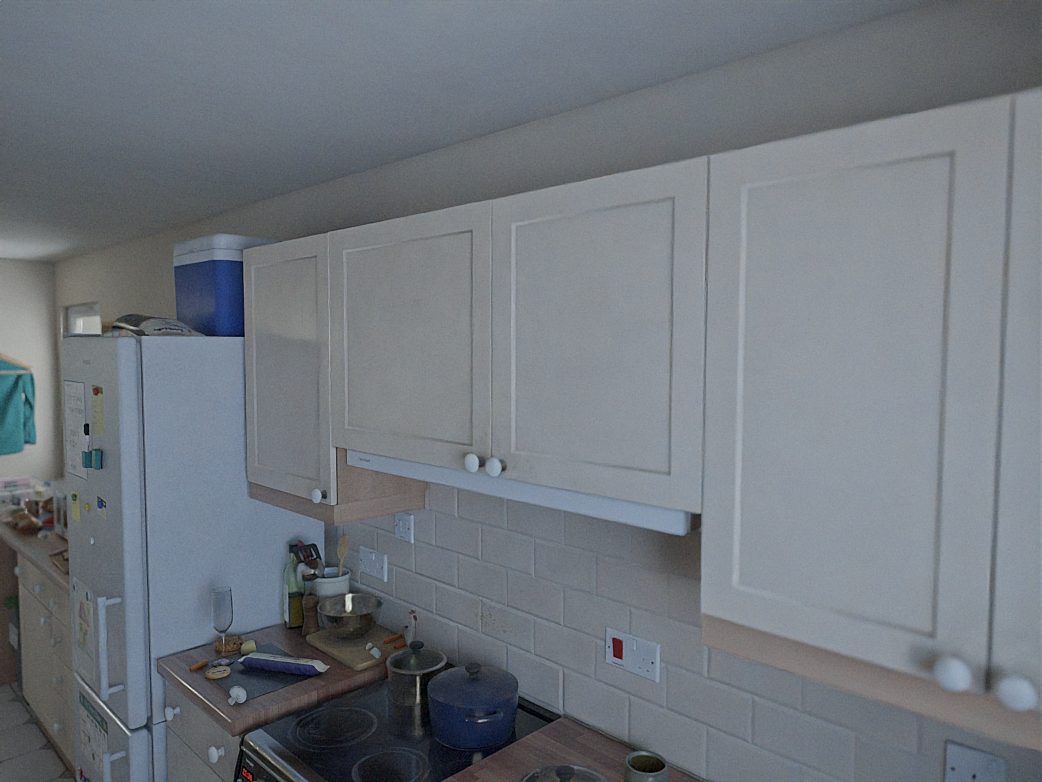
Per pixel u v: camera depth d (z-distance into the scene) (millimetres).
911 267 942
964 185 891
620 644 1668
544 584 1849
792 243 1050
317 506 2022
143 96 1649
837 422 1016
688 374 1172
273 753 1664
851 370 1000
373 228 1766
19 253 4492
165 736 2201
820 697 1363
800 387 1050
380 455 1843
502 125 1856
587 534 1743
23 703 3742
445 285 1595
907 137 934
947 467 917
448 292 1588
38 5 1209
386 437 1764
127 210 3045
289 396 2102
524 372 1437
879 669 992
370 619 2215
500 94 1628
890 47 1240
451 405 1597
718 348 1133
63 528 3302
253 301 2229
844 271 1001
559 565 1810
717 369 1136
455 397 1587
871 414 984
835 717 1345
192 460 2220
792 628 1068
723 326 1126
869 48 1263
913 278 940
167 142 2022
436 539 2149
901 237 948
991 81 1140
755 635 1118
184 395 2195
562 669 1821
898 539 966
